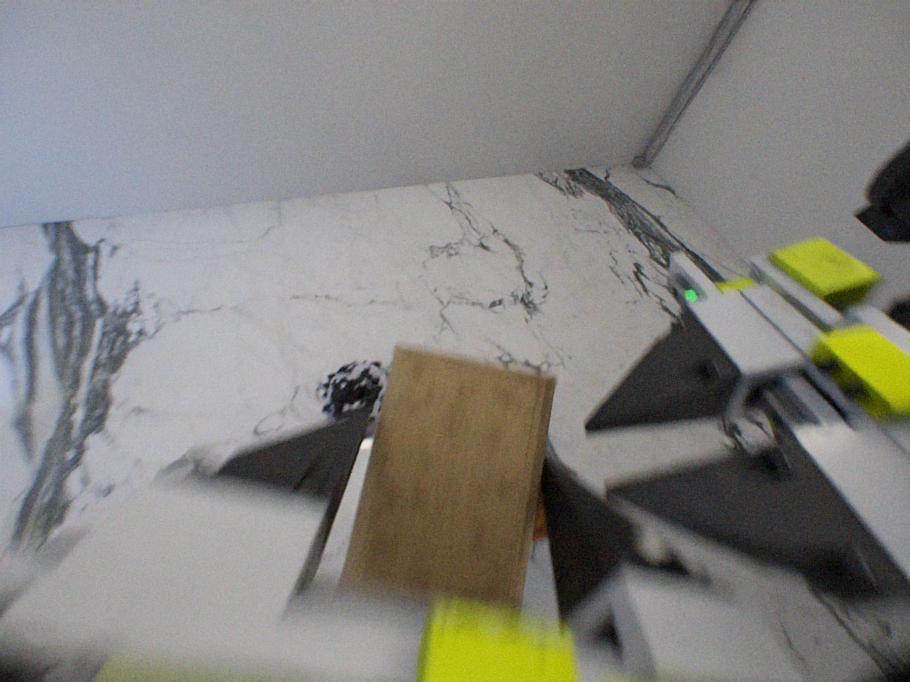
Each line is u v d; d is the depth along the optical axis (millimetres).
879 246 412
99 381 352
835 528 91
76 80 354
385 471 130
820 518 94
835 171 435
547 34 449
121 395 347
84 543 63
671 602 86
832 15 410
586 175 653
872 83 391
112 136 402
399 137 506
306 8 360
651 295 496
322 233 500
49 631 52
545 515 135
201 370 369
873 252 418
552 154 616
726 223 574
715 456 117
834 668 282
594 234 559
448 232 528
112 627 54
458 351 413
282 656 57
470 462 130
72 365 359
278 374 375
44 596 55
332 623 63
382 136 497
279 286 440
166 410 343
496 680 55
